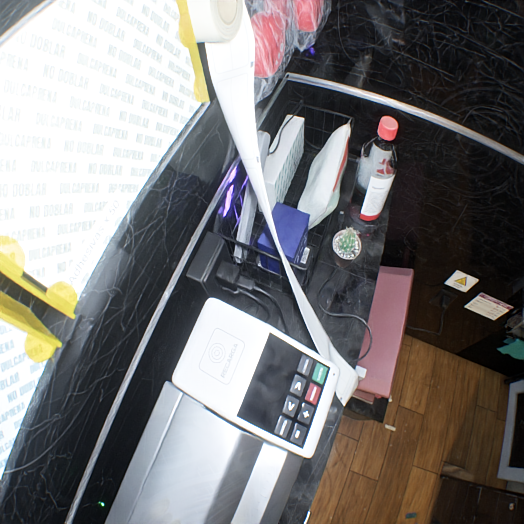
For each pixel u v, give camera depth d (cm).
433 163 55.5
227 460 25.4
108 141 15.9
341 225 57.4
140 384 36.5
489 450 98.2
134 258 29.3
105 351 28.0
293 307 51.3
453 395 113.3
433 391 115.8
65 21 10.1
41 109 10.9
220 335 31.0
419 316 110.0
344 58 47.9
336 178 47.7
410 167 59.9
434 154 53.7
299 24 35.9
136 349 33.8
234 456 25.8
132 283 30.0
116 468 34.5
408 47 40.0
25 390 13.7
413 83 44.7
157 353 39.2
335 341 47.8
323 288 52.1
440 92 42.9
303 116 64.1
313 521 99.9
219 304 32.6
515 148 41.0
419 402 115.0
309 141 68.8
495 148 43.9
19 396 13.3
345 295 51.0
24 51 8.9
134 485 25.0
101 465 30.8
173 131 21.9
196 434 26.7
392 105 50.6
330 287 52.0
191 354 30.5
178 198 34.2
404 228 76.4
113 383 30.5
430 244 75.4
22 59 9.0
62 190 13.7
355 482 104.8
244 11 22.1
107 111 15.0
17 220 11.4
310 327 36.8
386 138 40.1
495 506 57.0
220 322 31.7
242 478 26.3
